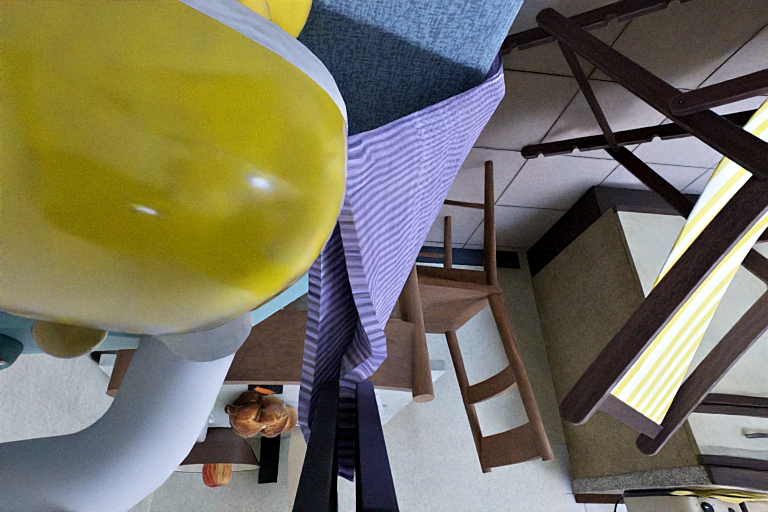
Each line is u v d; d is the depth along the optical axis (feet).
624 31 3.923
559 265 6.251
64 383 2.640
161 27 0.203
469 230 6.516
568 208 6.116
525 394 4.103
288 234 0.228
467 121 0.493
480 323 6.466
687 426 4.268
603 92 4.469
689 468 4.193
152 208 0.194
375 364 0.414
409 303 2.135
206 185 0.200
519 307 6.685
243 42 0.227
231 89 0.212
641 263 4.990
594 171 5.477
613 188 5.737
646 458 4.679
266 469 4.881
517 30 3.878
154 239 0.202
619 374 2.397
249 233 0.216
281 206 0.221
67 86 0.177
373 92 0.553
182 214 0.200
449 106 0.466
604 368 2.443
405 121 0.419
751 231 3.500
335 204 0.255
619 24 3.868
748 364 4.636
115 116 0.183
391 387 1.904
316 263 0.398
